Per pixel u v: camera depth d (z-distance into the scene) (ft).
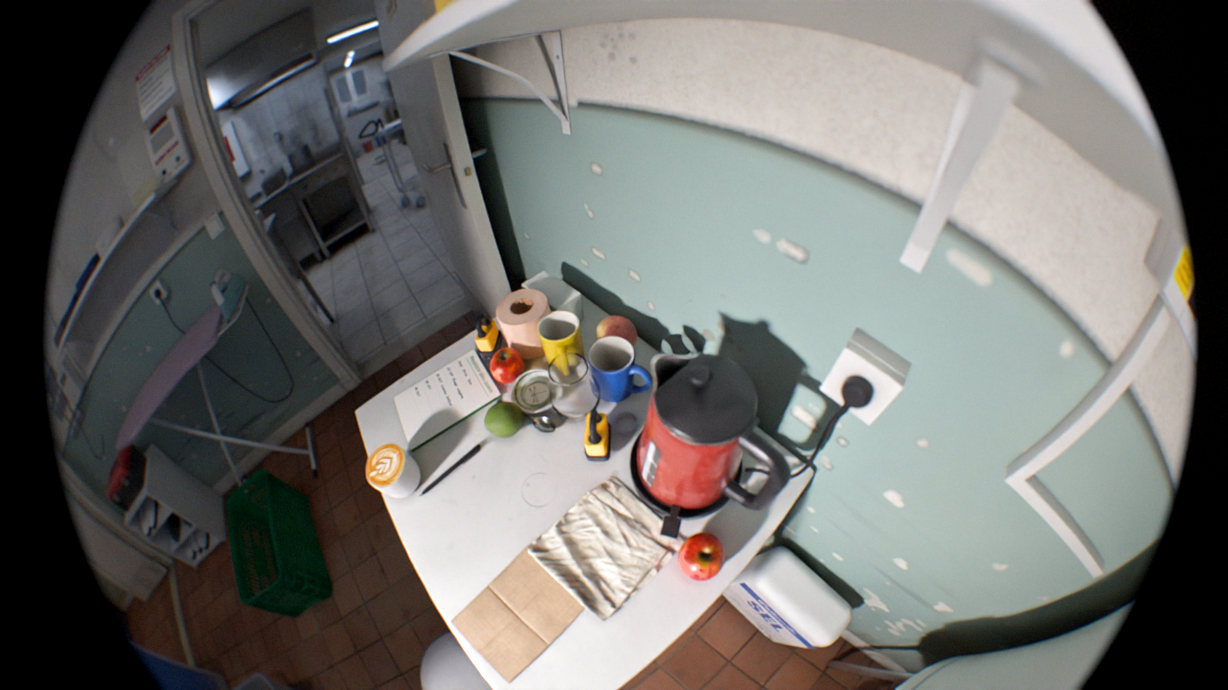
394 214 10.118
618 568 1.398
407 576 3.154
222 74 2.718
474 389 2.111
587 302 2.652
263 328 3.338
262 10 2.083
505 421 1.784
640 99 1.307
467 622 1.194
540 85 1.716
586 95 1.517
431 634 2.694
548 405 1.959
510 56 1.733
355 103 17.447
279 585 2.033
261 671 1.416
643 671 2.531
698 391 1.205
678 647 2.695
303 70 5.783
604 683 1.030
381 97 18.664
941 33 0.186
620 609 1.275
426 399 2.064
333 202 9.303
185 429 2.119
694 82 1.076
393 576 3.125
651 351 2.295
